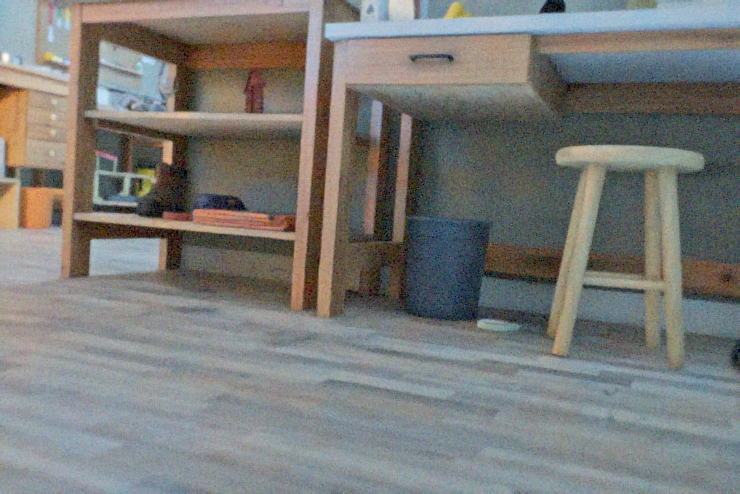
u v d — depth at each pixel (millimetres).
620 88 2029
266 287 2327
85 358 1181
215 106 2650
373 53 1703
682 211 2019
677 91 1970
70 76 2181
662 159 1424
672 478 815
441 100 1856
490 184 2239
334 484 723
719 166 1978
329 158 1777
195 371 1146
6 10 4889
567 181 2143
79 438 804
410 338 1585
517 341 1648
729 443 969
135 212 6251
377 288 2373
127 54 5951
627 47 1493
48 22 5186
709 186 1989
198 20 2262
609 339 1776
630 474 818
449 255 1879
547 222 2171
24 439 789
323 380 1148
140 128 2413
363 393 1085
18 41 4998
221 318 1667
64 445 779
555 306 1720
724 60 1695
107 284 2119
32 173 5205
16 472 698
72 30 2172
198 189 2692
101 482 688
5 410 884
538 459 845
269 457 786
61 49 5315
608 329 1947
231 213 2014
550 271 2122
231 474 730
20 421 847
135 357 1213
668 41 1462
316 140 1864
